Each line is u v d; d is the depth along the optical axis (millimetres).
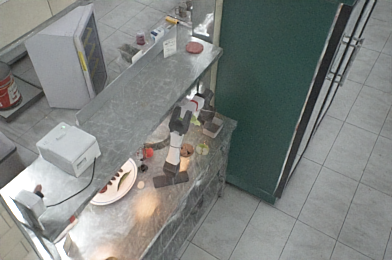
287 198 3163
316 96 2152
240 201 3133
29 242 1463
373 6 2858
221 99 2582
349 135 3613
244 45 2179
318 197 3178
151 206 2077
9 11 993
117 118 1785
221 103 2609
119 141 1697
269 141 2606
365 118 3754
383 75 4153
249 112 2521
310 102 2202
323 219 3053
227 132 2425
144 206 2076
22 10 1023
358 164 3403
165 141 2309
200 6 2063
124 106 1836
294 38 1984
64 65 3326
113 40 4465
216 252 2857
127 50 2892
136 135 1721
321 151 3484
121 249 1924
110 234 1973
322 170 3351
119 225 2004
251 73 2288
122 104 1844
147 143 2277
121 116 1794
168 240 2316
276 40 2047
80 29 3155
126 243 1944
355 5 1783
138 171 2220
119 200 2097
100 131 1732
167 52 2061
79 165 1540
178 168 2096
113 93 1875
